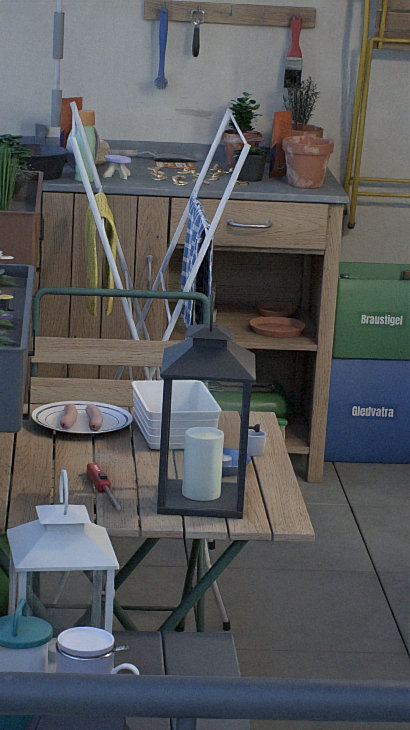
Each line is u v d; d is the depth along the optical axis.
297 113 5.572
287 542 5.069
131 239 5.272
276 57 5.647
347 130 5.725
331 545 5.067
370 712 1.976
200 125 5.691
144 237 5.272
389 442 5.726
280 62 5.652
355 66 5.670
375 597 4.738
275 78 5.665
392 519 5.284
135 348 4.208
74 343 4.196
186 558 4.930
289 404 5.699
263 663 4.327
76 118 4.632
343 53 5.657
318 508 5.338
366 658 4.384
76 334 5.341
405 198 5.799
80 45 5.597
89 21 5.579
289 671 4.293
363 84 5.568
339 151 5.742
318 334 5.412
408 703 1.977
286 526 3.193
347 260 5.844
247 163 5.385
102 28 5.587
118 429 3.649
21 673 1.964
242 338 5.450
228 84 5.660
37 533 2.920
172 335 5.439
